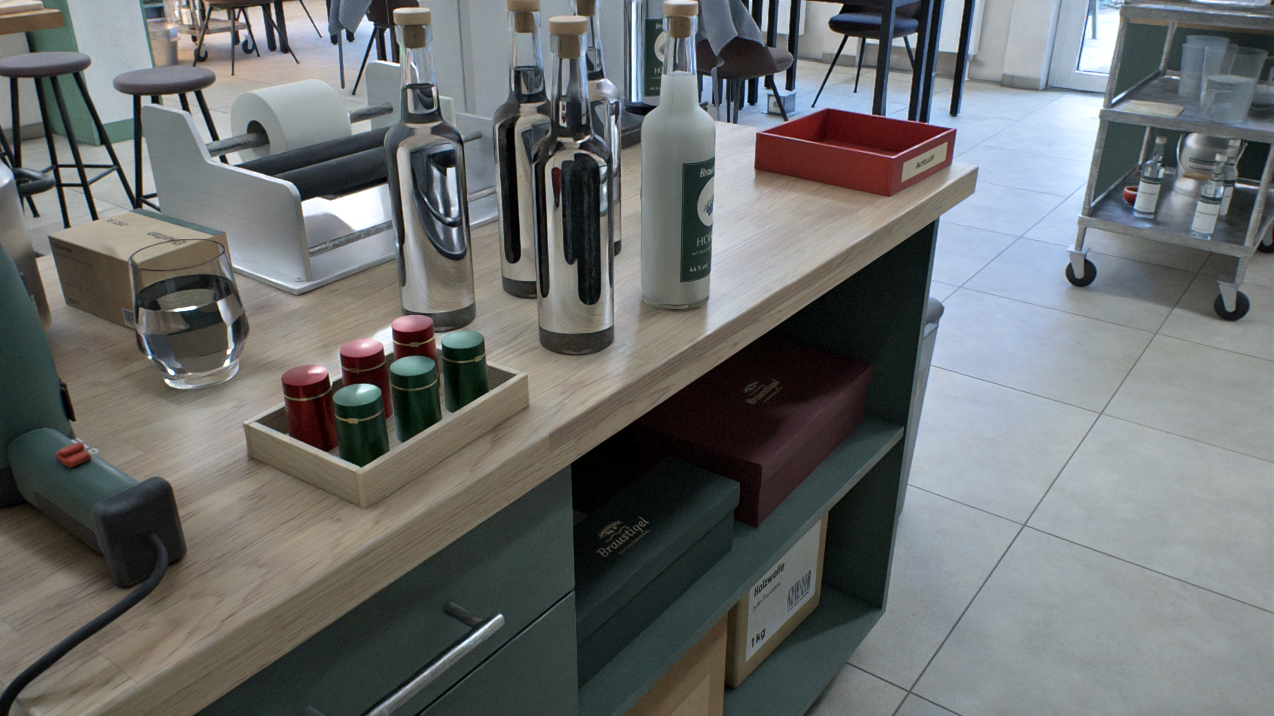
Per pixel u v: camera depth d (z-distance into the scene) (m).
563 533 0.862
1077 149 4.904
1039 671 1.797
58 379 0.694
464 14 1.314
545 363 0.867
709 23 4.194
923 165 1.333
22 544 0.641
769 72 4.433
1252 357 2.906
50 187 0.887
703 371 0.931
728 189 1.307
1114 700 1.736
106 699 0.525
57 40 4.787
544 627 0.877
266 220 1.009
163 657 0.552
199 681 0.563
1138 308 3.213
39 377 0.667
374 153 1.088
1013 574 2.038
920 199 1.271
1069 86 6.089
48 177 0.890
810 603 1.737
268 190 0.988
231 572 0.617
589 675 1.112
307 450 0.689
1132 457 2.428
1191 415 2.609
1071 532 2.163
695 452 1.374
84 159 4.726
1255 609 1.944
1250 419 2.591
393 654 0.727
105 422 0.777
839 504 1.740
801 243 1.129
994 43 6.256
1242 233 3.186
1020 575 2.035
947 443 2.485
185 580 0.610
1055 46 6.073
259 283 1.024
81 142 4.997
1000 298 3.283
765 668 1.637
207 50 7.250
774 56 4.478
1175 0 2.837
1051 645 1.856
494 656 0.829
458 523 0.707
